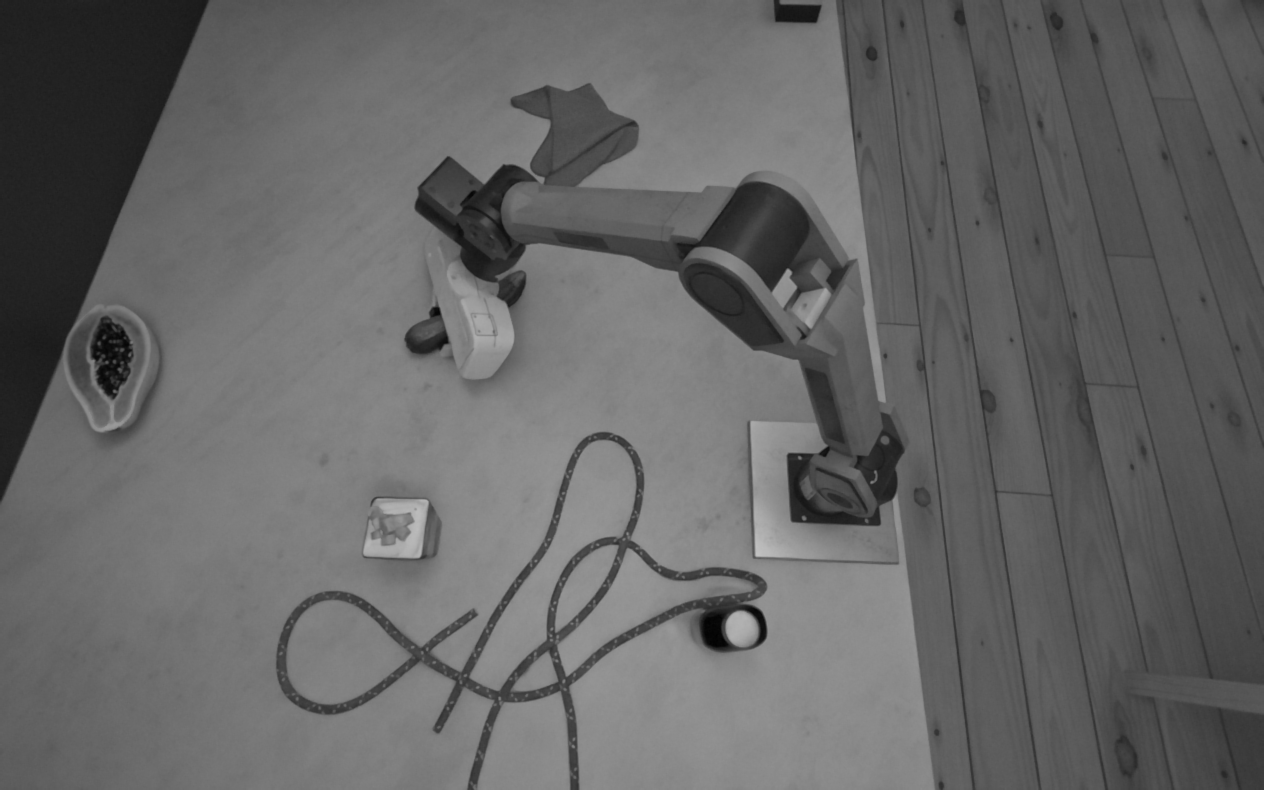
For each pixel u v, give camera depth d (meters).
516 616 0.663
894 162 1.838
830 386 0.446
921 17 2.062
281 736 0.623
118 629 0.663
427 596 0.672
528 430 0.741
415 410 0.752
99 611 0.670
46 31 0.750
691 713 0.627
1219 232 1.733
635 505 0.696
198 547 0.694
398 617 0.664
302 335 0.792
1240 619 1.359
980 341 1.617
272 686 0.641
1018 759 1.266
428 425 0.744
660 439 0.734
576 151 0.874
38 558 0.692
